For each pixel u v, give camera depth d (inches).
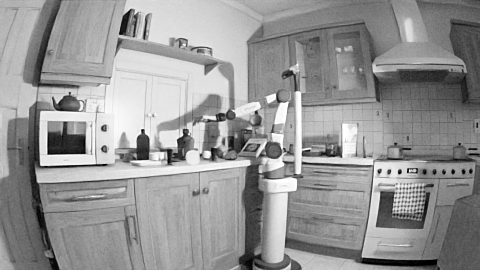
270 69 101.87
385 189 61.86
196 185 58.45
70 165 43.65
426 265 49.17
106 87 61.33
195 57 79.78
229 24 100.45
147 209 48.04
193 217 57.49
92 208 38.42
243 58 107.61
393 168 60.63
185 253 55.11
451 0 49.62
